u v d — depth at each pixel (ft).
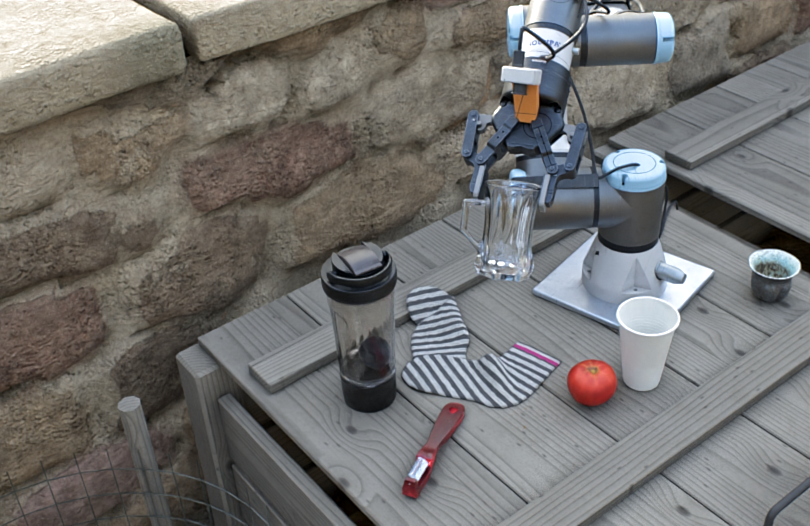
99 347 5.220
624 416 4.484
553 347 4.873
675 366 4.723
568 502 4.040
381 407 4.577
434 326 5.003
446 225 5.747
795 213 5.663
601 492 4.072
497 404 4.564
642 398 4.567
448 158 6.139
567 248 5.510
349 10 5.021
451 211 6.345
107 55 4.342
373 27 5.327
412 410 4.582
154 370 5.408
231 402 5.029
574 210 4.798
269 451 4.752
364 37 5.343
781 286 4.955
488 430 4.459
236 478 5.346
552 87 3.799
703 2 6.997
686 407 4.425
